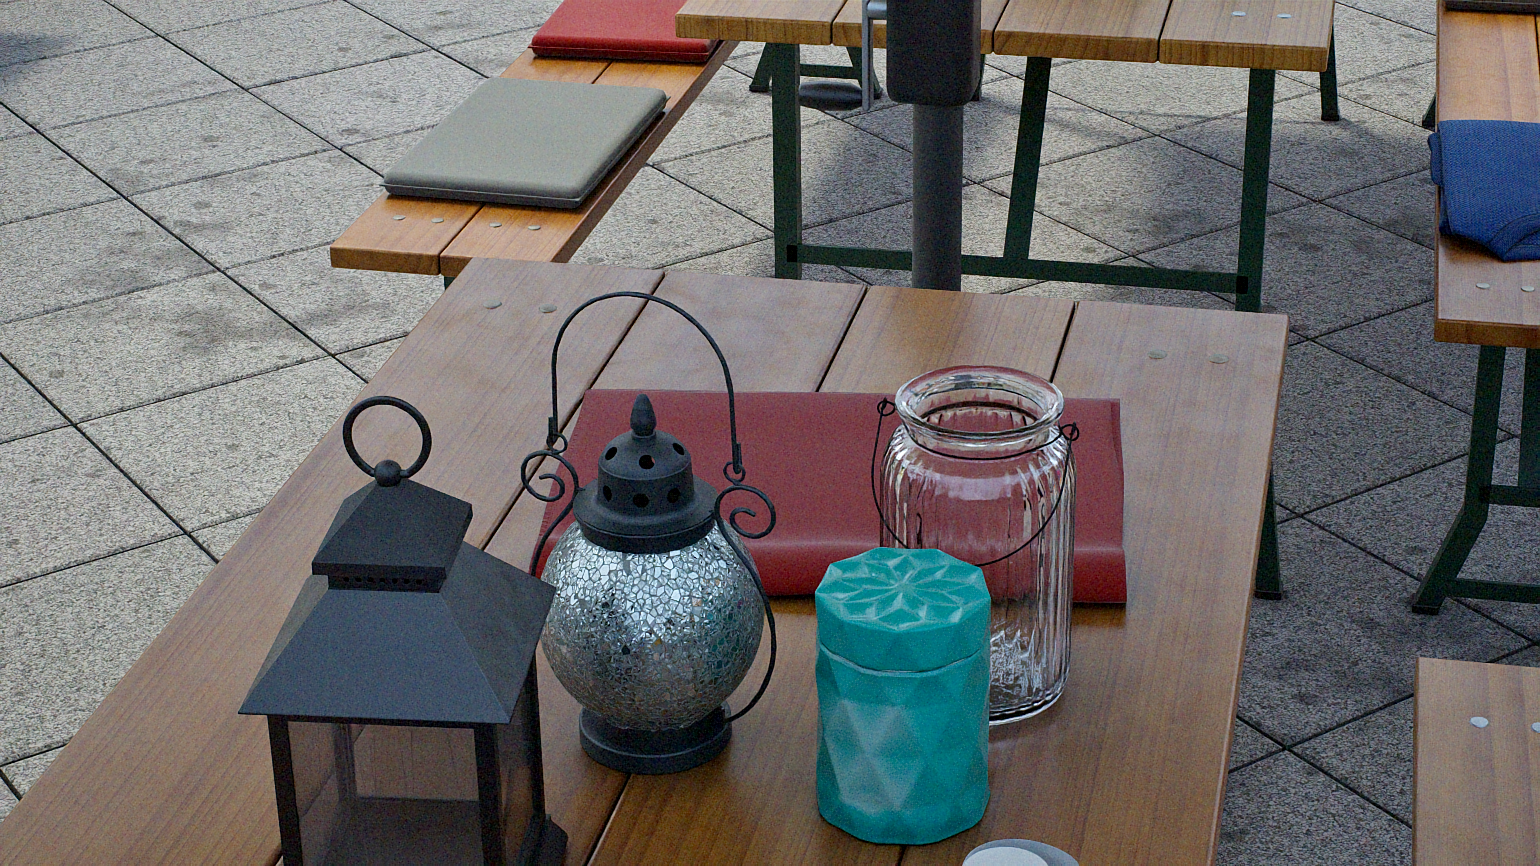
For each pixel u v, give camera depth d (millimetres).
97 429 3894
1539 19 3909
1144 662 1775
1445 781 2177
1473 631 3325
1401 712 3164
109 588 3479
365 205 4654
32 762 3119
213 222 4596
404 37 5472
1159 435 2069
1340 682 3225
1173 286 3254
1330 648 3294
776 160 3297
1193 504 1969
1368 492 3653
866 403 2112
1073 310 2293
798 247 3339
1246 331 2237
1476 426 3245
